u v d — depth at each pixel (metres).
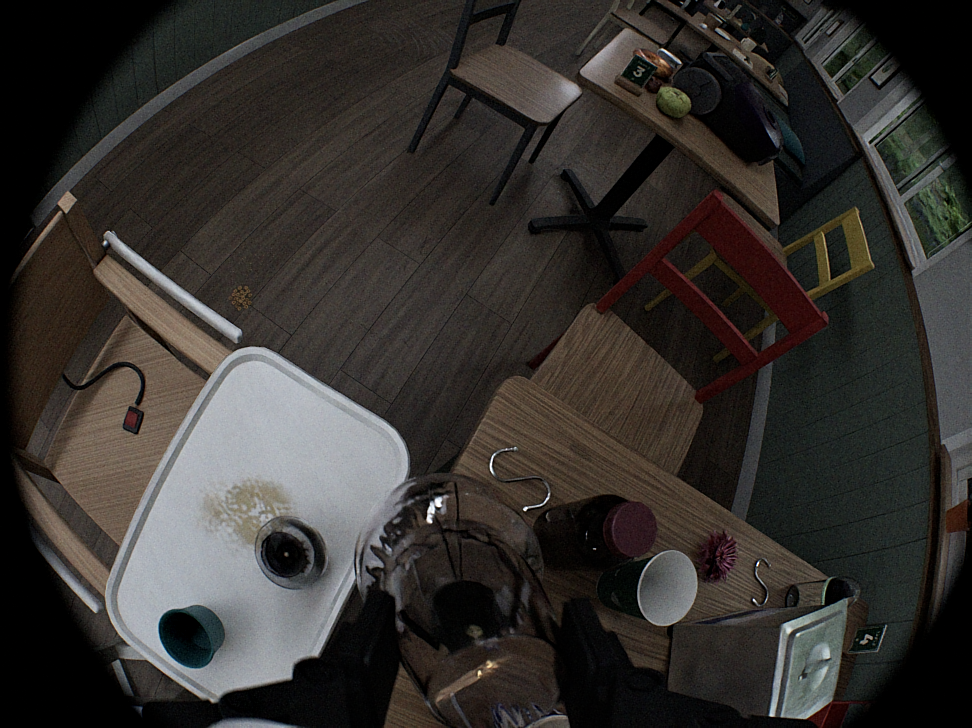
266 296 1.265
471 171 1.742
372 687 0.087
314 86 1.646
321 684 0.074
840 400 1.335
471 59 1.344
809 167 2.183
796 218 2.250
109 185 1.132
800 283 1.946
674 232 0.858
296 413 0.488
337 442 0.495
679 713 0.073
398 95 1.786
